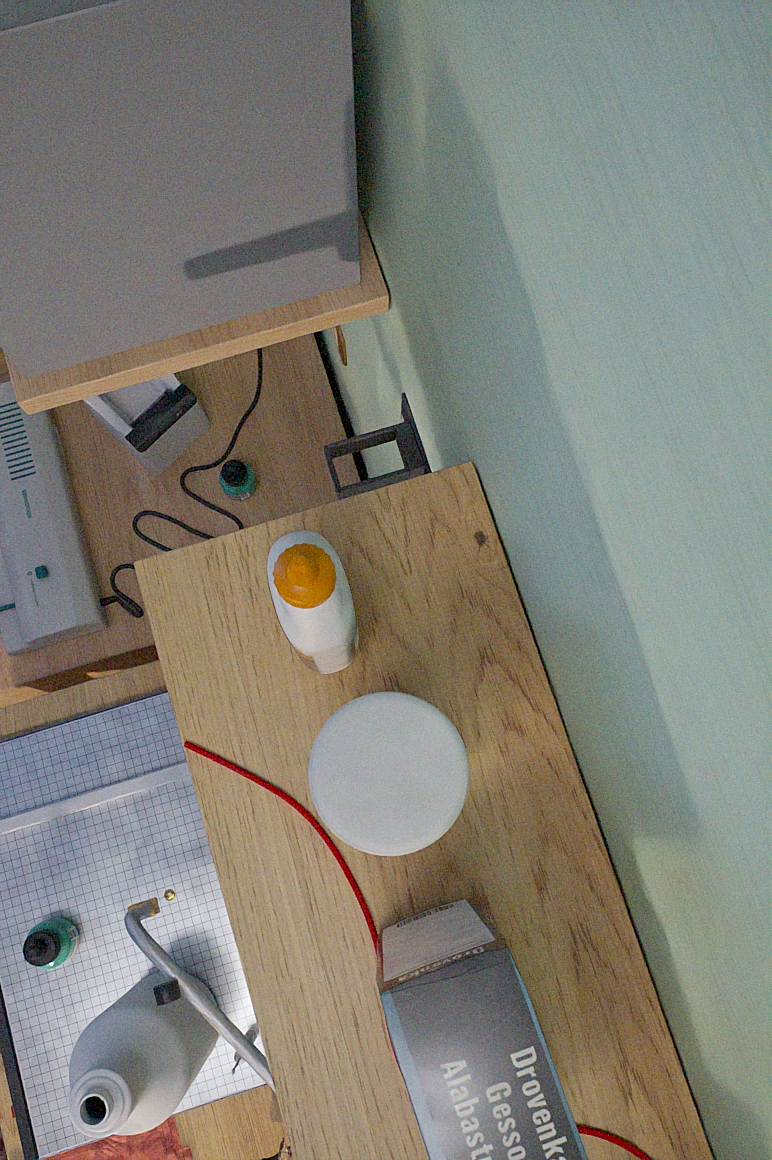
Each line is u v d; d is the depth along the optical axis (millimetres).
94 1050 893
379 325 878
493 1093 389
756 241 227
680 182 254
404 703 398
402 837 388
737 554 287
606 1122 551
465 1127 386
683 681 366
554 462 449
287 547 506
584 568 453
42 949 1047
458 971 398
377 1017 562
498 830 583
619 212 297
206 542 618
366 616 608
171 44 478
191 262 663
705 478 293
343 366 1343
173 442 1415
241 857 580
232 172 585
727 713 332
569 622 513
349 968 568
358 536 618
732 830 362
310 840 582
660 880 488
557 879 577
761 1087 424
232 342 753
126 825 1147
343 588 506
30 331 684
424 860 579
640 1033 561
